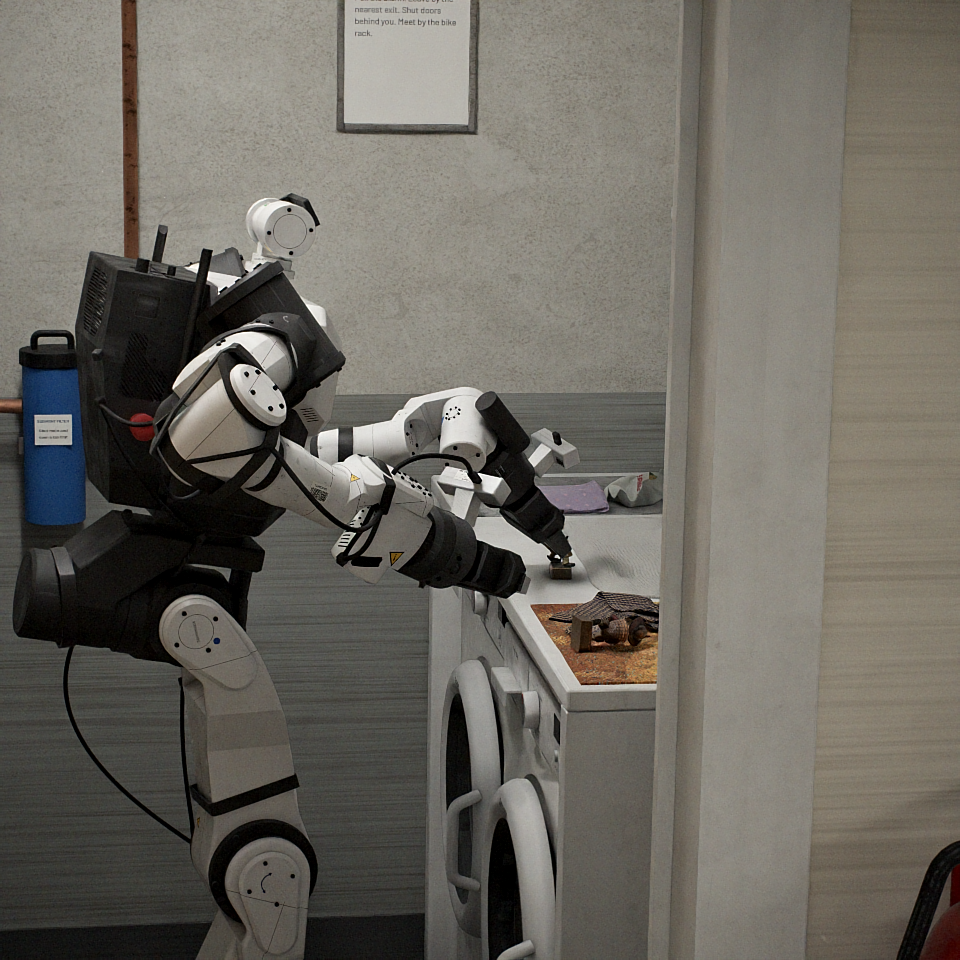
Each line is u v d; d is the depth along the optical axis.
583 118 4.226
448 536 2.854
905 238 1.734
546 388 4.313
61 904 4.374
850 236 1.728
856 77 1.706
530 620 3.363
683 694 1.834
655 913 1.883
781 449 1.740
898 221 1.731
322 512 2.638
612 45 4.208
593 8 4.190
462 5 4.148
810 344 1.728
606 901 3.111
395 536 2.804
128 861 4.376
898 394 1.757
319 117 4.159
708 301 1.742
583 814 3.082
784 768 1.790
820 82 1.691
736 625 1.762
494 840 3.587
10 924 4.367
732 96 1.683
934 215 1.734
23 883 4.355
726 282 1.709
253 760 3.194
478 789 3.855
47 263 4.142
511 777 3.666
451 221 4.228
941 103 1.718
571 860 3.093
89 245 4.146
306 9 4.120
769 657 1.771
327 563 4.319
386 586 4.343
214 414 2.627
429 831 4.395
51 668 4.284
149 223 4.153
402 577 4.344
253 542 3.170
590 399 4.329
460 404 3.443
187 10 4.091
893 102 1.713
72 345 4.081
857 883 1.830
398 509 2.795
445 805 4.231
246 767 3.193
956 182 1.732
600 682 3.067
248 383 2.627
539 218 4.250
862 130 1.714
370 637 4.358
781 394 1.732
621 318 4.307
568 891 3.101
